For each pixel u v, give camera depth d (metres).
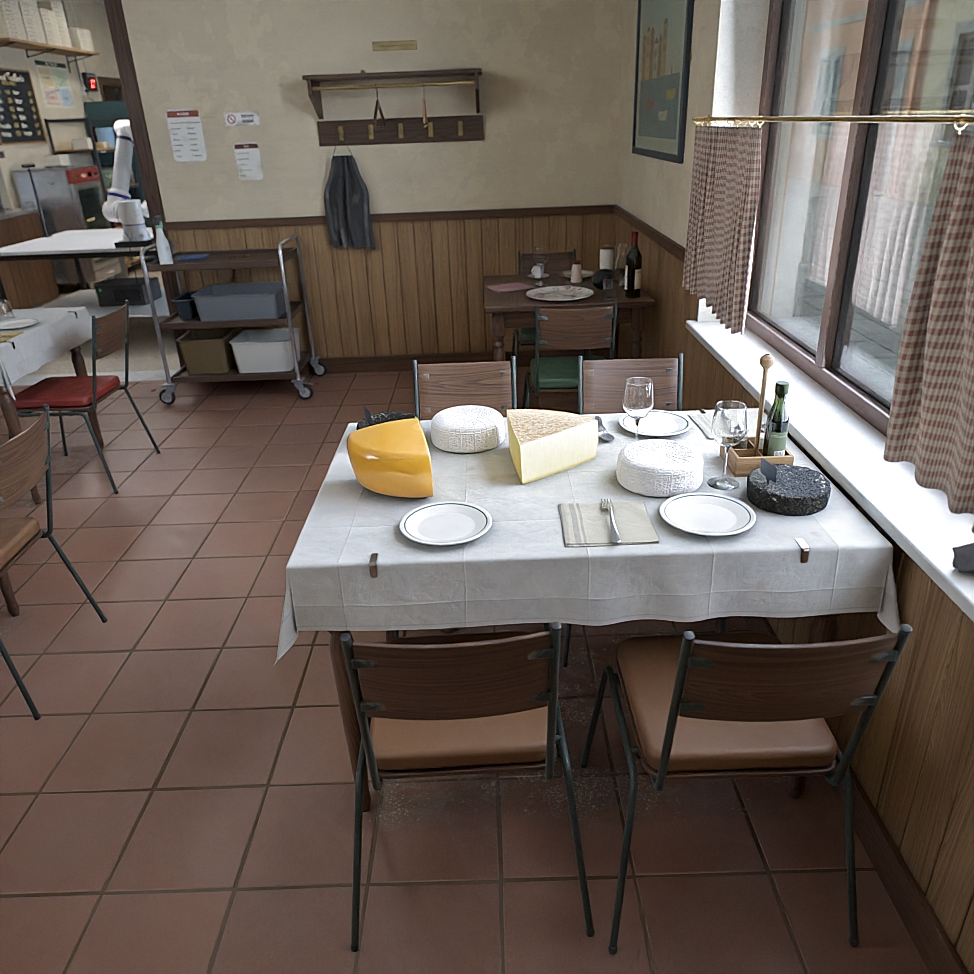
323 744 2.156
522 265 4.649
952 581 1.377
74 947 1.645
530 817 1.906
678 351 3.437
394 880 1.762
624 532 1.635
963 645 1.402
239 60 4.553
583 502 1.772
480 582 1.578
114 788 2.038
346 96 4.637
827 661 1.200
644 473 1.763
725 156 2.535
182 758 2.128
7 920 1.706
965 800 1.413
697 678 1.240
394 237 4.983
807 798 1.928
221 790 2.021
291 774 2.060
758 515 1.685
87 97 9.457
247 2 4.430
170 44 4.516
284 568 3.021
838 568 1.570
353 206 4.855
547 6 4.448
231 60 4.553
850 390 2.166
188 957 1.615
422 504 1.792
